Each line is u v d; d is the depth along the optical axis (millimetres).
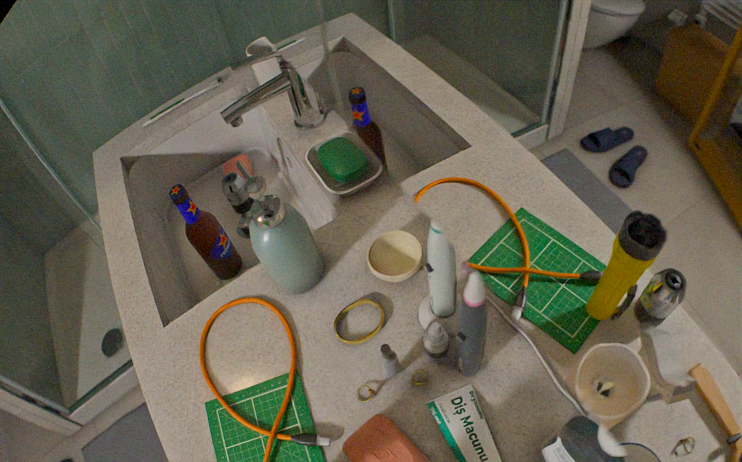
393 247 605
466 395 531
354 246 621
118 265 619
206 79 817
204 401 530
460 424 508
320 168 675
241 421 512
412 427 520
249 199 842
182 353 557
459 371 531
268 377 544
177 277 759
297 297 590
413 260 597
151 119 758
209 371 547
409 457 480
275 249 498
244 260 809
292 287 571
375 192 661
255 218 472
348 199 656
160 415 520
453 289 500
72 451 1297
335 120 731
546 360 552
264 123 826
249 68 820
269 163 912
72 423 1286
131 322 576
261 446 506
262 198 460
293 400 530
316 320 576
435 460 504
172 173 846
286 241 497
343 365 551
